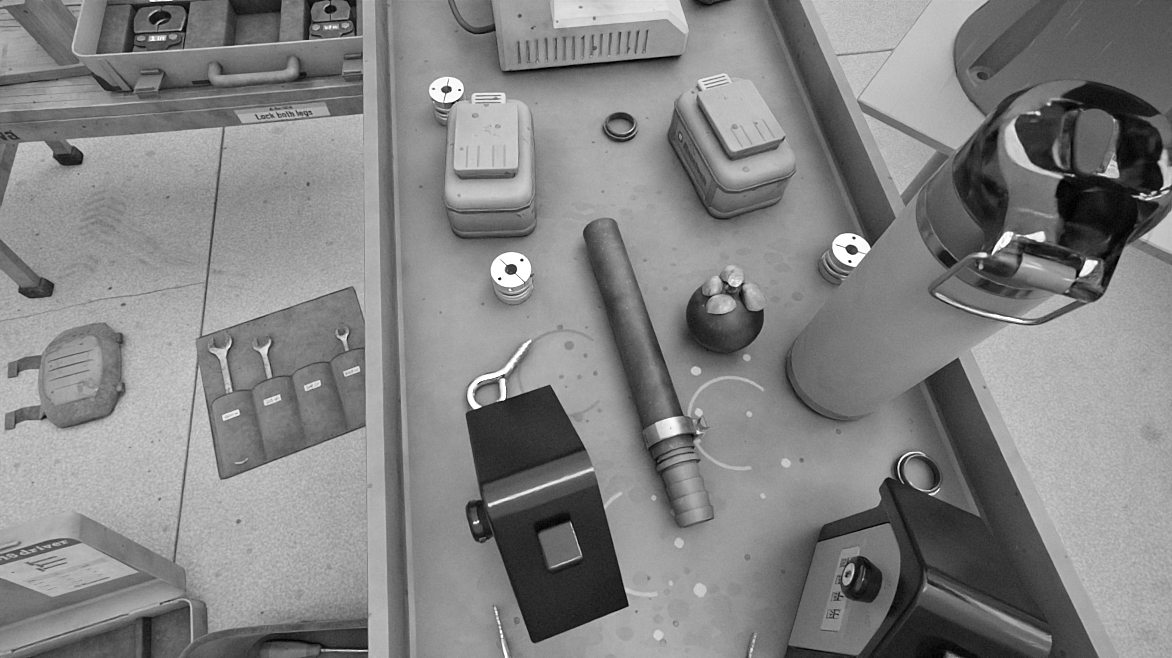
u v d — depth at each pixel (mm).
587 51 587
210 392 1286
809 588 398
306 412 1260
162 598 1066
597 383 468
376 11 572
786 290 507
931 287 281
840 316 376
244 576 1142
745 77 608
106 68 923
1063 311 263
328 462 1235
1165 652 1135
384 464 393
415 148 559
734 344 446
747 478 441
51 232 1443
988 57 601
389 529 382
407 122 572
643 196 543
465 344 479
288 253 1437
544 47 575
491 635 394
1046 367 1365
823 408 444
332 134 1590
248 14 1042
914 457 448
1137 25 497
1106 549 1206
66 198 1483
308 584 1139
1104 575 1186
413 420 452
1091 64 526
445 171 491
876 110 602
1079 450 1288
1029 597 283
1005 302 280
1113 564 1195
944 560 287
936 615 270
